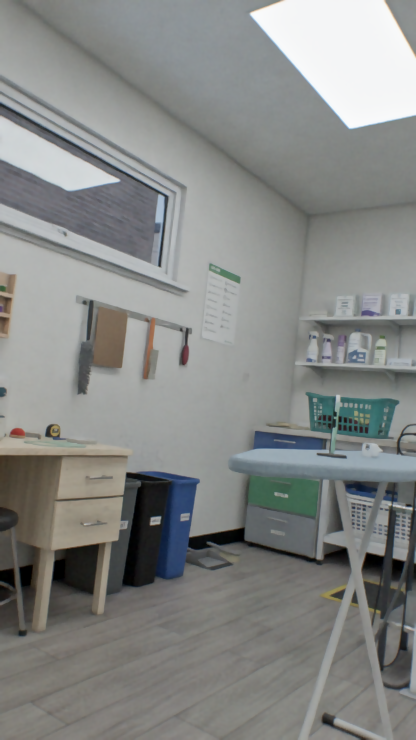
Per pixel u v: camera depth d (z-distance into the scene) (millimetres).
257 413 4667
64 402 3096
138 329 3526
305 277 5171
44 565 2403
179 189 3840
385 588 2390
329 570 3915
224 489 4337
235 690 2064
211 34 2863
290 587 3417
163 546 3337
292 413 5084
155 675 2113
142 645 2365
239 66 3102
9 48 2743
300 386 5070
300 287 5159
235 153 4140
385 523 3950
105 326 3262
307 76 3122
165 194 3781
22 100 2859
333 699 2074
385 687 2216
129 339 3468
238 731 1797
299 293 5149
